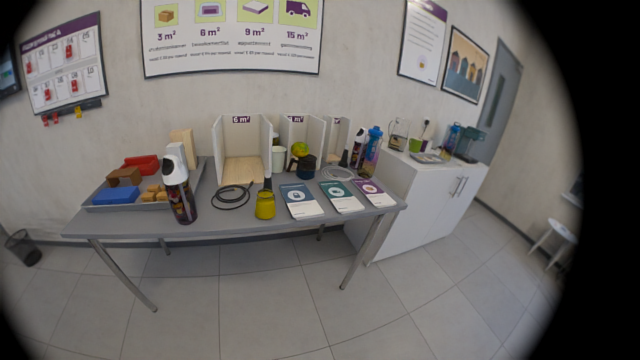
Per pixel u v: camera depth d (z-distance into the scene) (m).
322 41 0.808
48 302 0.659
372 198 0.691
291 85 0.914
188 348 0.732
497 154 1.702
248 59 0.790
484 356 0.518
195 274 1.161
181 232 0.512
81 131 0.748
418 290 1.044
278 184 0.781
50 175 0.795
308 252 1.401
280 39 0.762
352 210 0.630
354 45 0.838
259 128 0.947
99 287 0.906
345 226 1.580
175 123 0.890
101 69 0.619
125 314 0.807
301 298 1.063
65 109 0.643
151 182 0.744
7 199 0.720
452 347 0.644
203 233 0.529
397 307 0.958
